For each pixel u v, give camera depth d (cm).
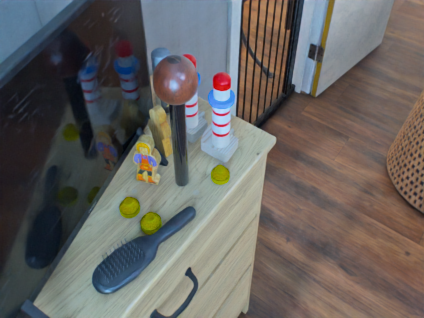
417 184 182.1
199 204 86.5
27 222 60.2
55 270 76.3
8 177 54.4
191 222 83.4
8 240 57.1
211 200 87.2
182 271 87.7
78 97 65.8
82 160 70.9
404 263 169.8
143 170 87.8
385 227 181.4
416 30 291.2
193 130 97.8
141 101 88.6
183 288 92.1
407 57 268.9
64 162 65.9
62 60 60.0
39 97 56.9
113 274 73.4
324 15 211.4
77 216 73.3
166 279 82.5
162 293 83.7
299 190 194.8
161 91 70.9
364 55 265.5
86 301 72.4
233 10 137.2
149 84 90.8
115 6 70.7
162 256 78.3
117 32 73.1
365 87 247.7
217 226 94.2
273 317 154.4
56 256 69.7
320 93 243.7
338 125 225.2
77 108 66.2
